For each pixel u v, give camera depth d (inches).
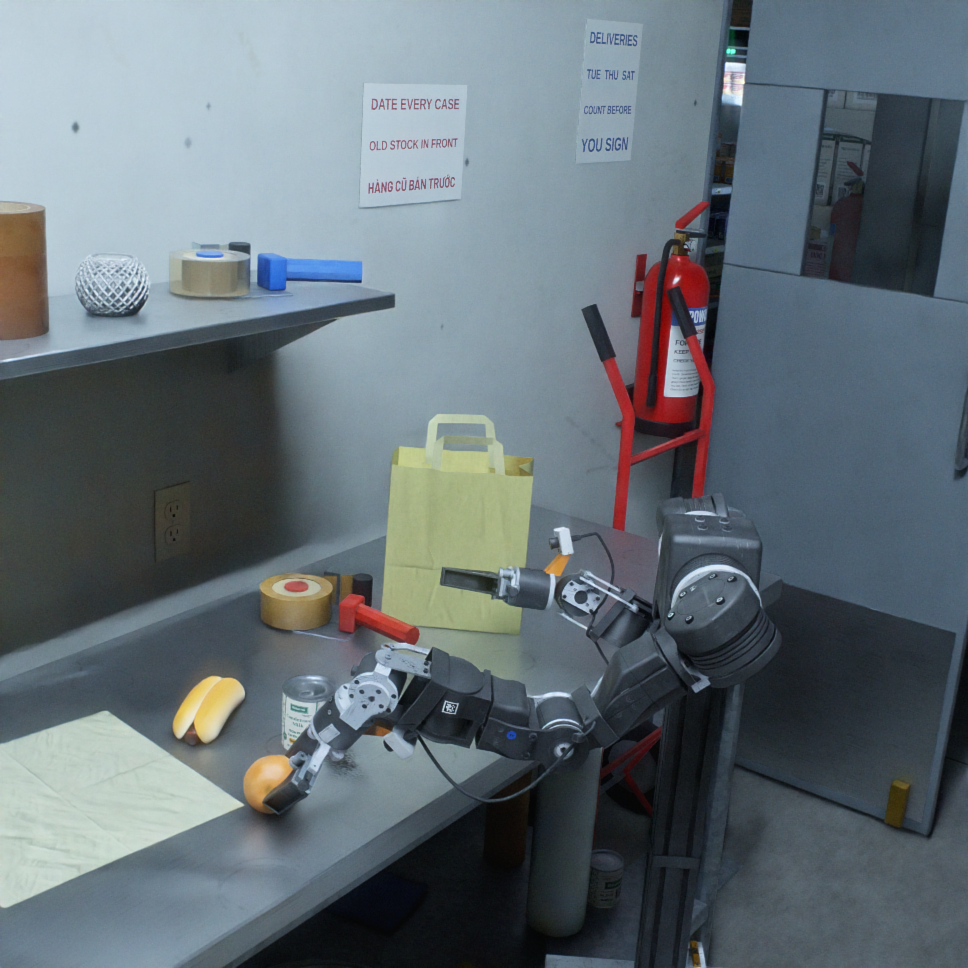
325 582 85.34
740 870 124.63
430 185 95.51
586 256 114.47
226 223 81.00
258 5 79.07
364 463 96.83
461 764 69.29
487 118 99.14
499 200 102.66
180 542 83.71
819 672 133.53
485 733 60.12
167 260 78.00
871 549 127.70
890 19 116.35
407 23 89.80
